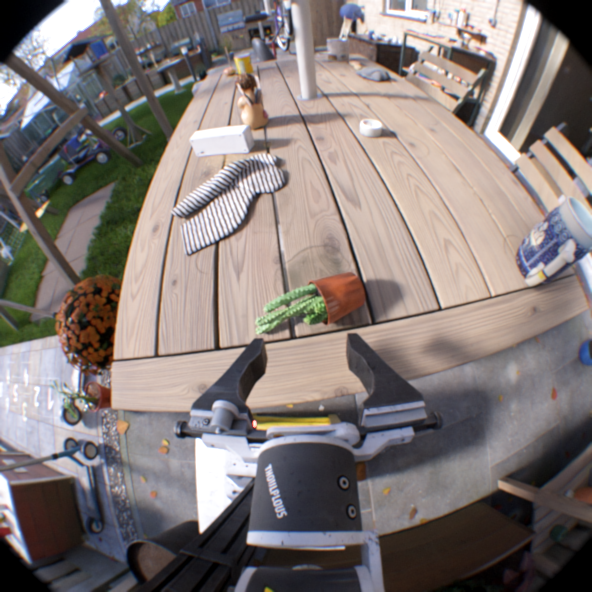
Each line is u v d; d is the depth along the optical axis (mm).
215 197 397
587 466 329
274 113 518
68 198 2007
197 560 136
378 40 1781
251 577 52
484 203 338
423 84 770
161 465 858
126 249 1376
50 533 399
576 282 250
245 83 371
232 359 282
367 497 739
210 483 439
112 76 4117
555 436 630
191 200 372
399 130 439
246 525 230
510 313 257
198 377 277
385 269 305
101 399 868
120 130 2168
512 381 815
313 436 106
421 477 737
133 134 1919
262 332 281
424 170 379
